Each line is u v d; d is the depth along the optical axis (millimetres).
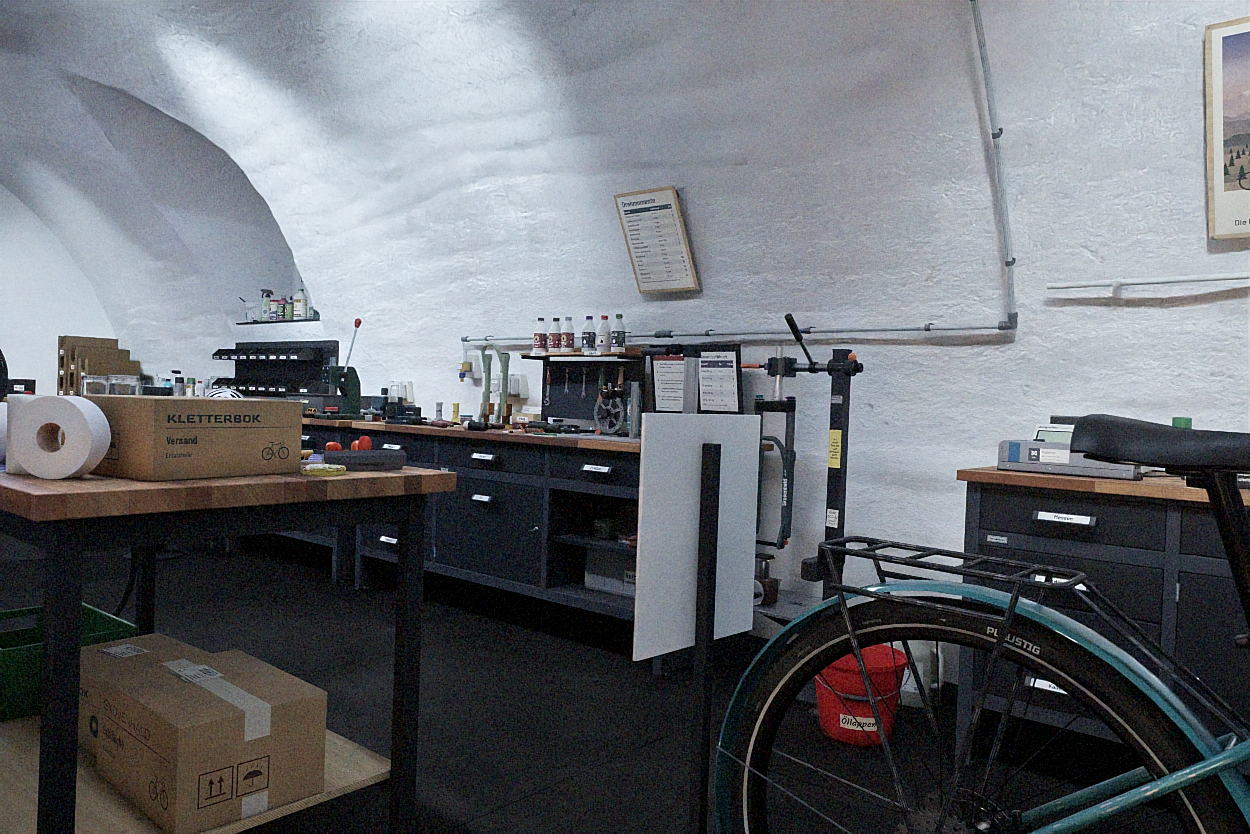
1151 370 2852
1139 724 1077
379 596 4359
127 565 4881
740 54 3182
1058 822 1095
